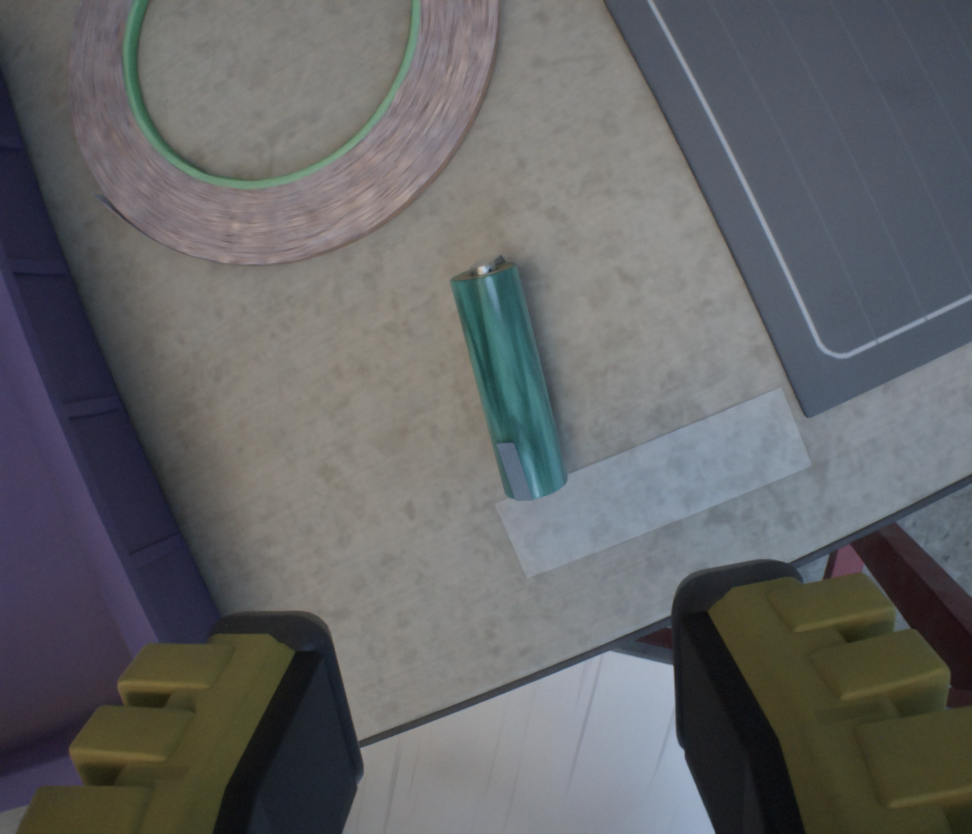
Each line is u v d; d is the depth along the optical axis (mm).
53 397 192
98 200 227
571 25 202
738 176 196
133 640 192
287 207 213
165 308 226
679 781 375
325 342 219
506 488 203
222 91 218
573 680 378
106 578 192
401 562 222
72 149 227
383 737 229
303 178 211
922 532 1059
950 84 185
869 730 66
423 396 217
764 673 76
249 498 227
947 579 610
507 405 194
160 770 72
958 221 188
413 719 226
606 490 211
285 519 226
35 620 240
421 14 203
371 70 211
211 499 229
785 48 191
